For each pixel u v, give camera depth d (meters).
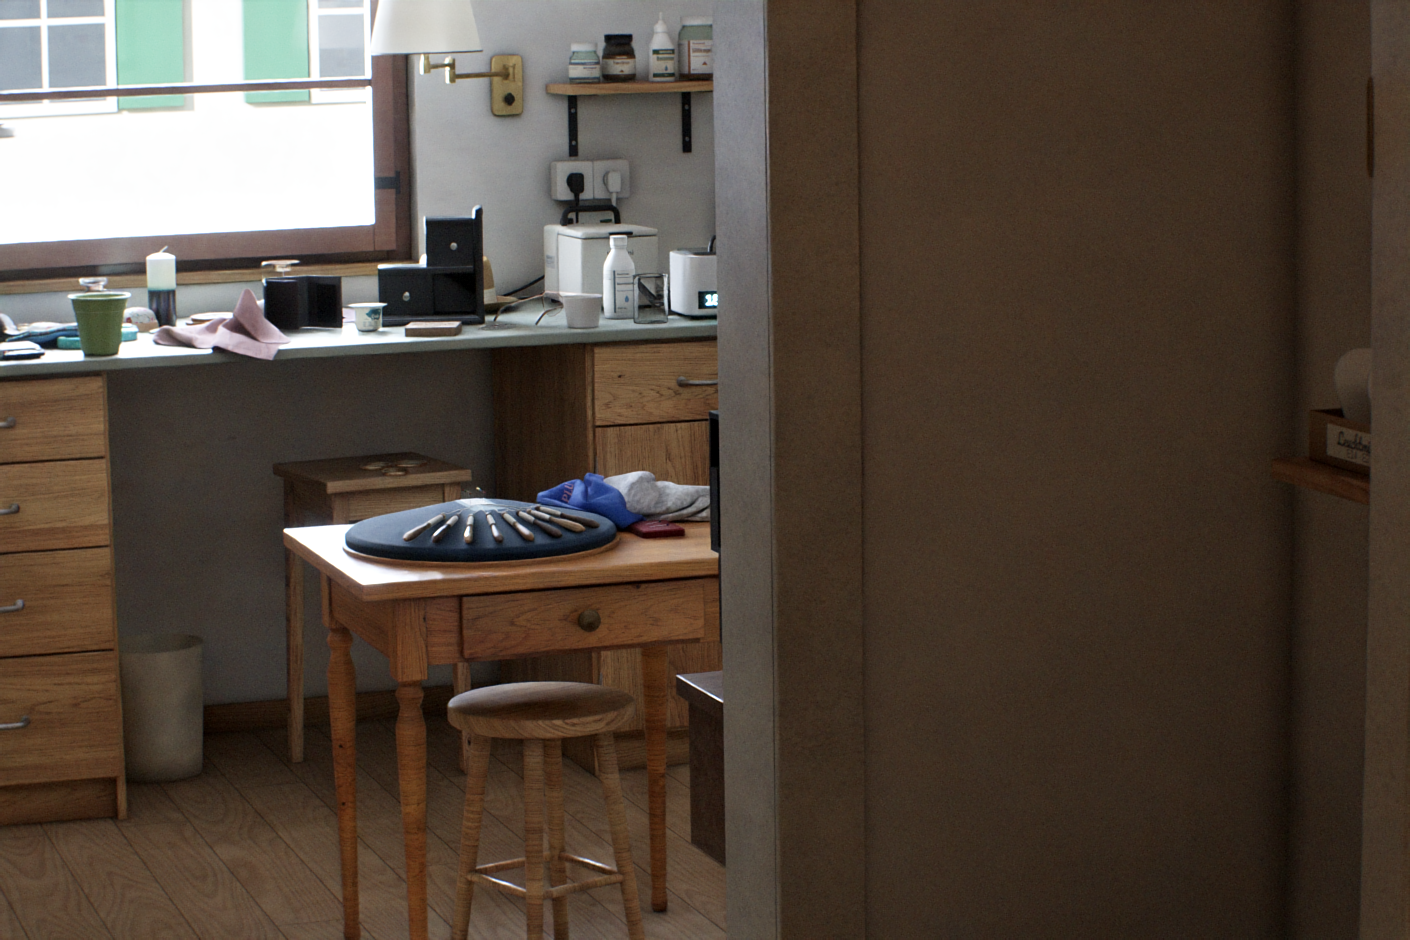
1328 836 3.549
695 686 3.945
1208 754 3.587
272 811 6.479
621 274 6.751
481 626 5.071
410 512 5.322
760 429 3.390
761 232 3.349
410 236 7.238
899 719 3.458
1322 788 3.556
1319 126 3.470
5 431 6.226
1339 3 3.410
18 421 6.232
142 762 6.717
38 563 6.282
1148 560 3.530
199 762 6.787
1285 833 3.634
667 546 5.269
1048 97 3.419
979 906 3.519
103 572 6.327
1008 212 3.421
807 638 3.398
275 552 7.172
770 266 3.332
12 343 6.359
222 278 7.039
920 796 3.478
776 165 3.317
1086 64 3.428
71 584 6.309
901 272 3.390
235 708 7.174
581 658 6.773
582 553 5.180
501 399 7.201
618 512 5.412
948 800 3.490
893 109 3.363
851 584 3.406
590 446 6.641
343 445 7.190
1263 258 3.528
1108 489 3.502
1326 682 3.536
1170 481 3.526
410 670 5.051
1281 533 3.580
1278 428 3.562
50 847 6.211
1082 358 3.472
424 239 7.188
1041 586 3.492
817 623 3.399
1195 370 3.518
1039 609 3.495
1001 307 3.433
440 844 6.219
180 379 7.050
